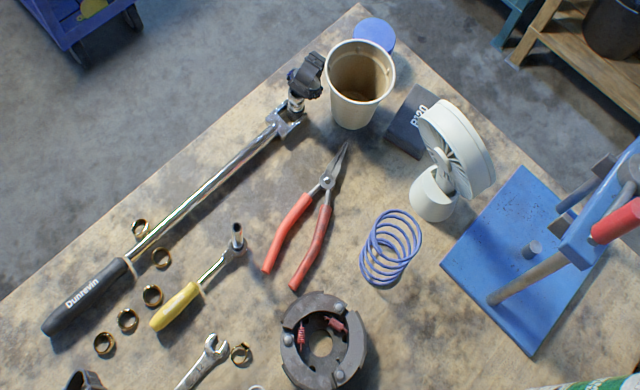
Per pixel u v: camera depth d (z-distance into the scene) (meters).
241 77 1.756
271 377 0.565
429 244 0.641
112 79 1.708
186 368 0.560
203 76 1.744
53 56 1.722
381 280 0.592
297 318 0.566
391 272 0.570
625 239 1.651
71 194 1.544
